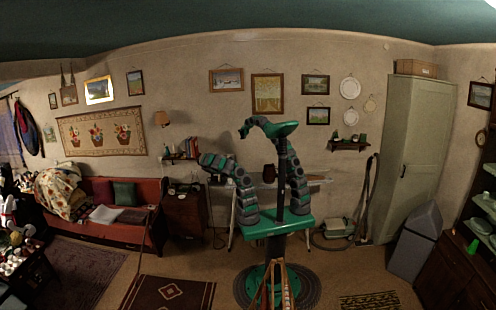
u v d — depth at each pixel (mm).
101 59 2203
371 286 1784
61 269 2008
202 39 2057
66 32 1091
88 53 1992
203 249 2516
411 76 1542
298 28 1906
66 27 1000
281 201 1498
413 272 1645
